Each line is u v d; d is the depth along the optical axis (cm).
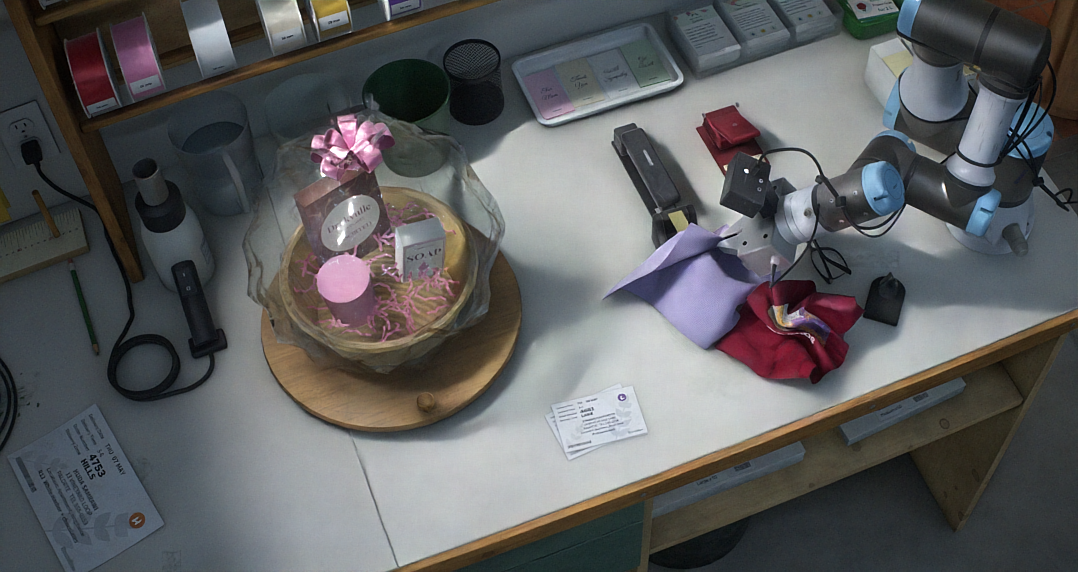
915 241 183.0
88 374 174.8
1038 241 182.4
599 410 169.6
